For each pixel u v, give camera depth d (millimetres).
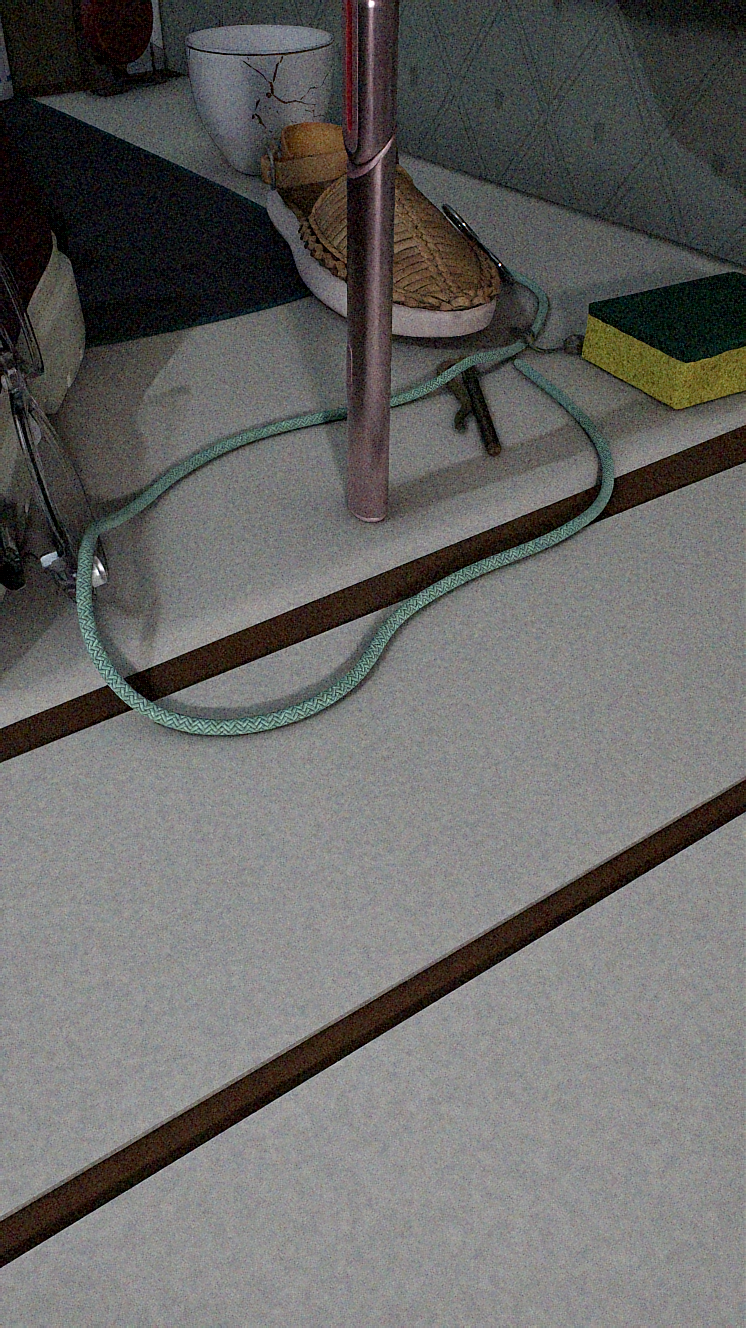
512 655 307
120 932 233
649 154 623
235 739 280
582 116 652
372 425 341
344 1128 199
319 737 280
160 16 1007
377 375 331
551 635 314
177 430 415
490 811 260
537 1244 183
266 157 568
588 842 252
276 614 324
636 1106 202
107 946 230
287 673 300
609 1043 212
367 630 316
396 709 289
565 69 650
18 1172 192
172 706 290
